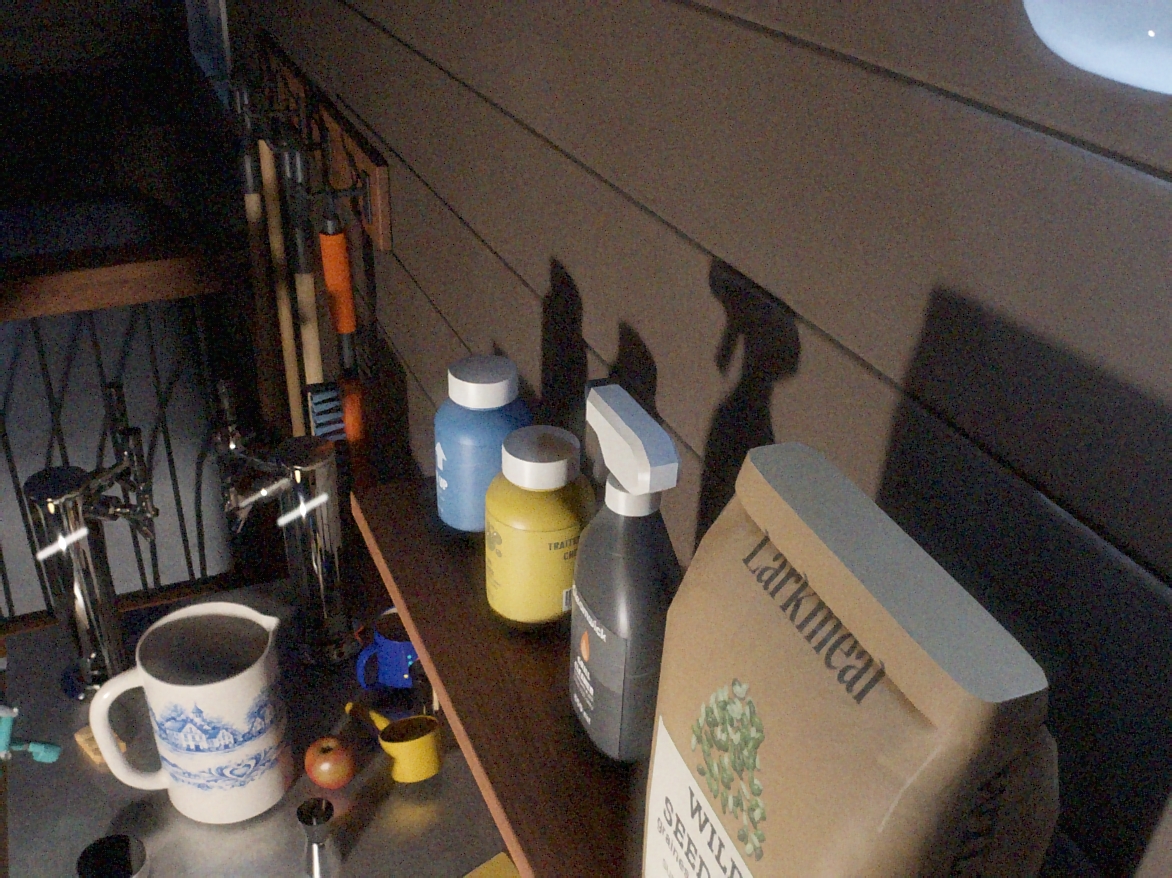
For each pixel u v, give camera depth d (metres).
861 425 0.629
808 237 0.643
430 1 1.212
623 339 0.907
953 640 0.414
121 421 1.409
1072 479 0.489
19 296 2.314
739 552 0.513
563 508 0.818
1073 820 0.525
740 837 0.499
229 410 1.439
